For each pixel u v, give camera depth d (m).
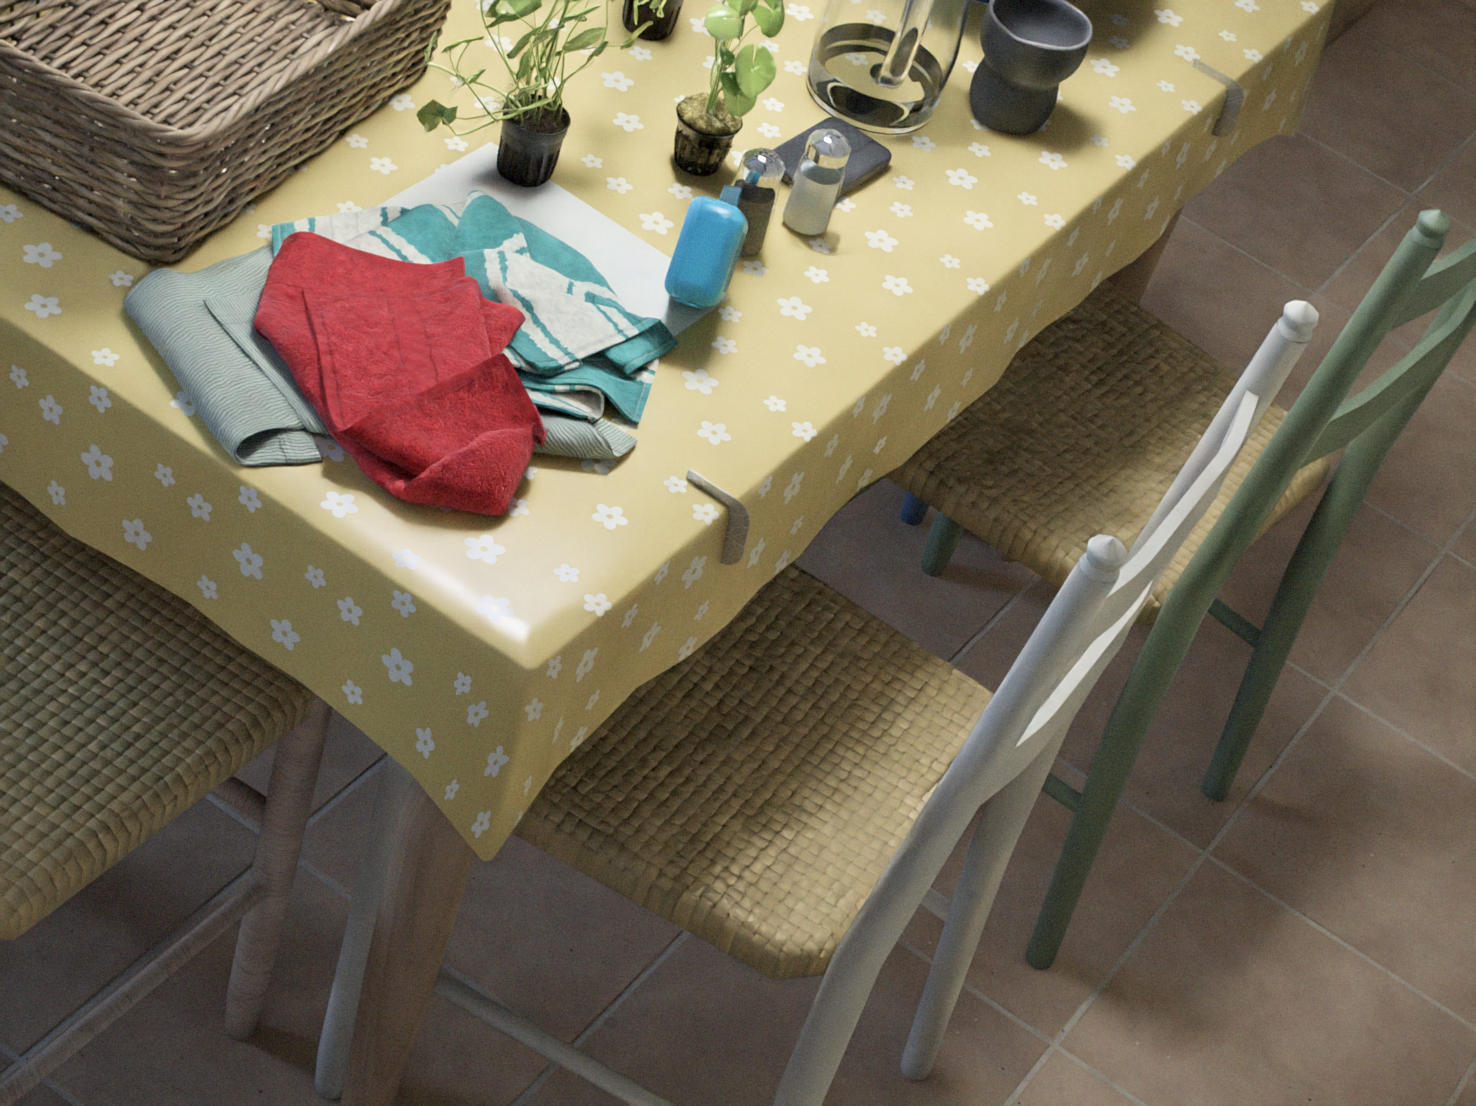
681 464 2.044
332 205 2.153
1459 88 4.261
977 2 2.600
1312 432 2.348
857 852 2.238
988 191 2.388
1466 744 3.212
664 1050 2.627
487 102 2.298
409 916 2.130
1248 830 3.026
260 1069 2.501
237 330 2.004
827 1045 2.175
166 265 2.056
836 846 2.238
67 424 1.982
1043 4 2.451
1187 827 3.006
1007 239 2.346
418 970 2.175
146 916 2.586
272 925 2.411
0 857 2.027
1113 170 2.459
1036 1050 2.739
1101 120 2.511
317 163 2.185
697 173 2.299
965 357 2.319
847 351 2.186
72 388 1.967
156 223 2.018
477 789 1.929
